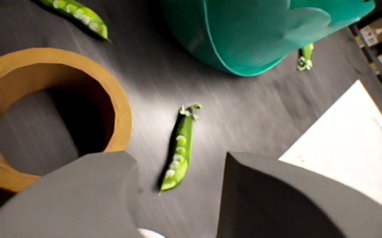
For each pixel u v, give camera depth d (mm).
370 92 416
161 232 212
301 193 58
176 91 255
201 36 244
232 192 91
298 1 312
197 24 235
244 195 81
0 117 183
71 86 201
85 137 207
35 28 213
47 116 198
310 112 336
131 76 239
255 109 295
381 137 391
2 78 152
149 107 238
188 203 229
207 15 211
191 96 262
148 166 222
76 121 207
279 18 191
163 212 217
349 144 352
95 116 215
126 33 249
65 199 50
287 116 315
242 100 290
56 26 221
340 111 364
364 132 375
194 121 255
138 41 252
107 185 57
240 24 208
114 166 74
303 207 57
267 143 289
